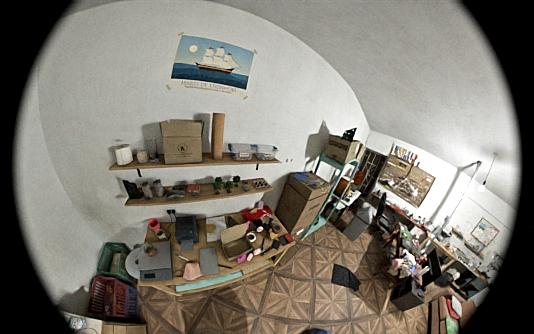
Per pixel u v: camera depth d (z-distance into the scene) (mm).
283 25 544
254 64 686
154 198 586
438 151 824
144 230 722
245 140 955
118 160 347
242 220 1178
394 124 1531
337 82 1183
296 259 1491
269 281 1118
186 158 590
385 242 1668
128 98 348
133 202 466
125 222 567
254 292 944
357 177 3390
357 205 3162
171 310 396
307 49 787
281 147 1193
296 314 680
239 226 858
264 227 1148
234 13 386
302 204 1195
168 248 592
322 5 251
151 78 389
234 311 661
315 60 888
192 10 250
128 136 442
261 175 1226
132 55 222
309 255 1570
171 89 503
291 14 403
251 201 1330
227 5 320
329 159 1432
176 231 698
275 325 547
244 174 1107
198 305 600
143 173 596
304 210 1197
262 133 1007
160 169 671
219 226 1028
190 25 322
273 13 417
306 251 1645
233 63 617
